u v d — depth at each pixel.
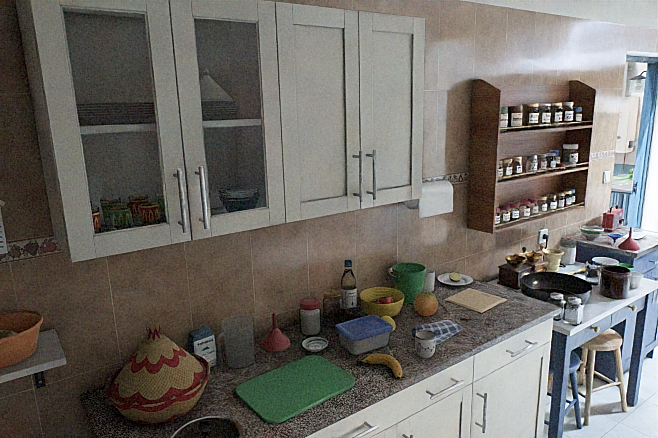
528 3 2.496
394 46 1.624
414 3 2.051
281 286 1.906
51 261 1.417
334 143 1.549
